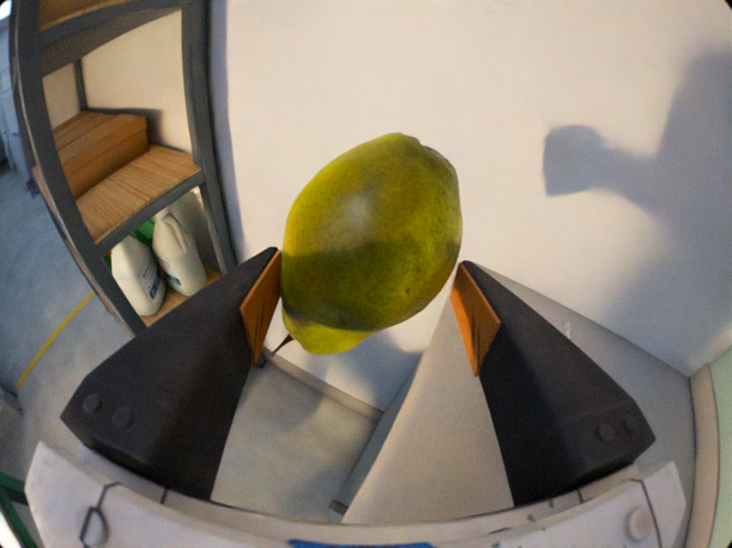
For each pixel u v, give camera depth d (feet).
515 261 1.280
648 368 1.041
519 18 0.622
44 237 4.556
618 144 0.721
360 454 3.183
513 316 0.238
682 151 0.546
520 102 0.839
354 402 3.376
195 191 2.100
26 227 4.646
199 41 1.055
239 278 0.263
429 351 1.057
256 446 3.044
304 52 1.042
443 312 1.199
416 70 0.933
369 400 3.144
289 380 3.732
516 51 0.716
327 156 1.382
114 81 1.647
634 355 1.097
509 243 1.239
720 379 0.682
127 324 1.456
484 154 1.043
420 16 0.770
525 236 1.177
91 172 1.331
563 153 0.873
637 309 1.045
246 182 1.761
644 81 0.504
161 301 2.277
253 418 3.285
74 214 0.884
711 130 0.391
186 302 0.218
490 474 0.729
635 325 1.096
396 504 0.658
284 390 3.624
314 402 3.578
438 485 0.704
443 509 0.650
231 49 1.137
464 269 0.330
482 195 1.161
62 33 0.346
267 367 3.805
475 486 0.702
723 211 0.505
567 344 0.202
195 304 0.217
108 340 3.460
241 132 1.503
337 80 1.089
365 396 3.113
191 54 1.071
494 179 1.090
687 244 0.716
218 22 1.030
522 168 1.000
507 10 0.620
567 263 1.142
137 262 1.881
